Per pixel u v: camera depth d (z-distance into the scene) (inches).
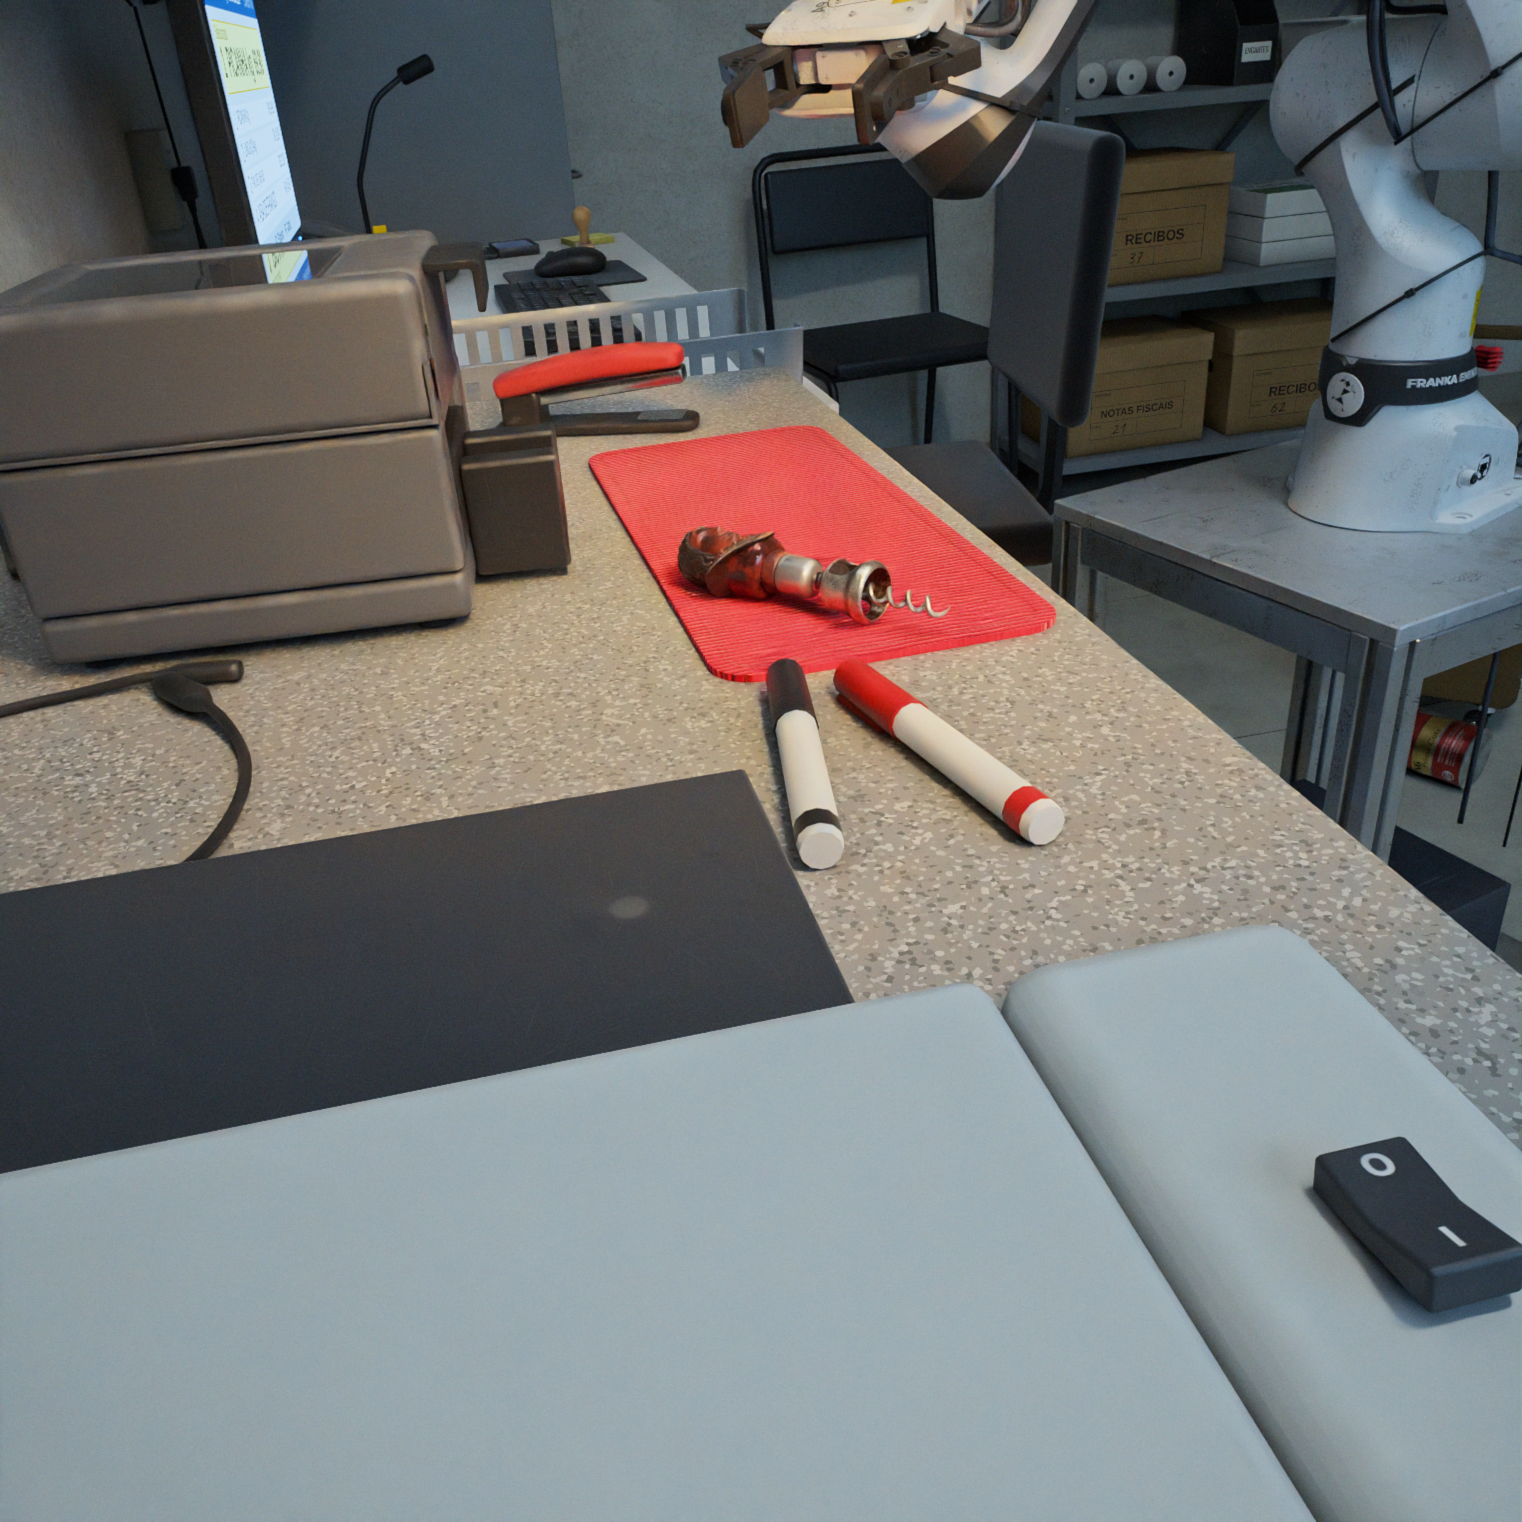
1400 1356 6.33
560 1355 6.75
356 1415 6.53
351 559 24.58
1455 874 53.14
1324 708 60.71
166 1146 8.30
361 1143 8.18
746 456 34.38
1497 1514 5.65
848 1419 6.33
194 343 22.46
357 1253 7.43
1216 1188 7.31
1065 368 64.61
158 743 22.20
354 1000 13.16
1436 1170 7.31
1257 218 119.14
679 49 112.29
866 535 28.40
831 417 37.80
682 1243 7.33
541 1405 6.51
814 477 32.35
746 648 23.60
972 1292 6.91
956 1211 7.39
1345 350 44.02
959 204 123.15
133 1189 7.97
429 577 25.06
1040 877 16.97
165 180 70.36
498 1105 8.39
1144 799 18.45
